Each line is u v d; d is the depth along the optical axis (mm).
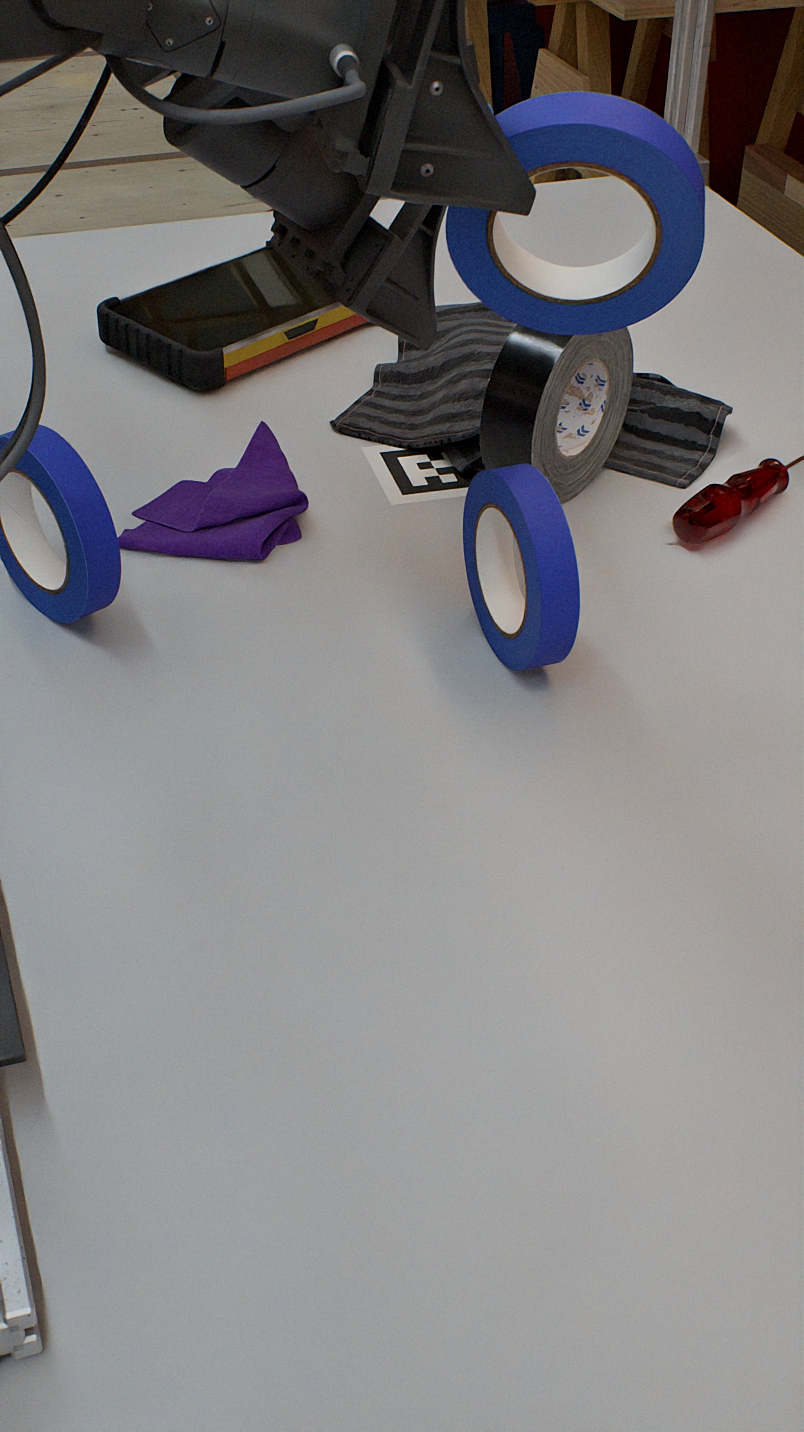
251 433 1280
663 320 1461
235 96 896
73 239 1595
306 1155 734
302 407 1316
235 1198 715
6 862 884
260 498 1157
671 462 1244
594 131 746
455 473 1233
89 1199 713
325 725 984
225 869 882
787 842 906
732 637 1065
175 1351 656
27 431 773
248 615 1077
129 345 1363
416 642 1055
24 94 4423
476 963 829
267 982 817
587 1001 810
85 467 1001
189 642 1052
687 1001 811
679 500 1206
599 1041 789
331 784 940
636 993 814
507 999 810
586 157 757
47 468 991
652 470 1232
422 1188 720
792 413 1320
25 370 1363
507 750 968
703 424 1255
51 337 1415
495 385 1127
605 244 1603
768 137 2919
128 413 1304
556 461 1165
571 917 857
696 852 898
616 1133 746
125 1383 645
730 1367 654
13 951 831
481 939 843
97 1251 693
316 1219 707
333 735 977
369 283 974
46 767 949
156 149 4082
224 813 919
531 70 3546
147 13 683
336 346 1409
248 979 818
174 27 689
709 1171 730
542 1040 789
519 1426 633
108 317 1367
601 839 906
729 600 1100
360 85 672
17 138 4134
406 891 871
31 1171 725
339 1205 713
